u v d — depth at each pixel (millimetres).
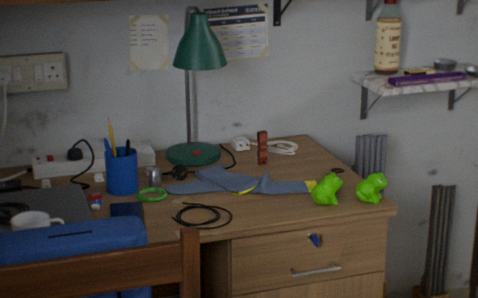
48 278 1295
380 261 1861
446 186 2430
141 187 1917
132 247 1336
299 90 2261
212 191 1884
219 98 2194
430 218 2464
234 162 2061
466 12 2342
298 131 2305
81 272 1309
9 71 1958
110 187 1866
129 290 1472
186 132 2198
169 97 2148
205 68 1869
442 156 2494
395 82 2135
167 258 1350
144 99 2128
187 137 2131
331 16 2213
